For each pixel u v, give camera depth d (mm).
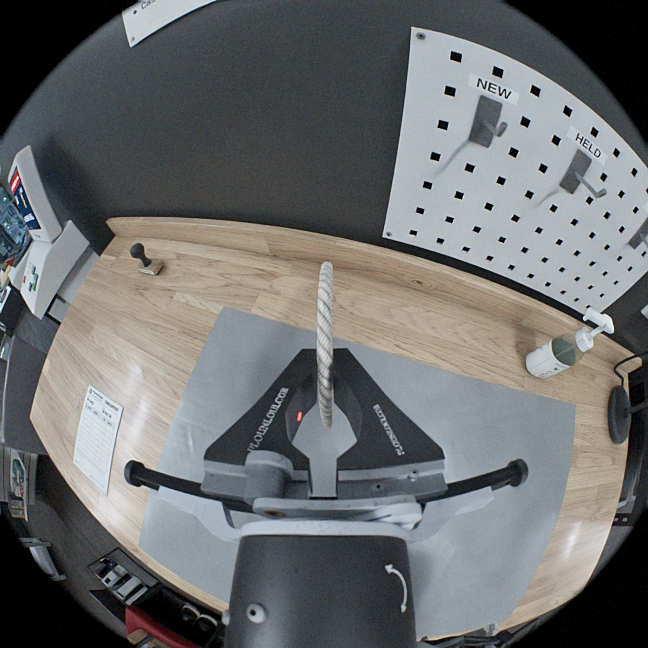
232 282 401
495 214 215
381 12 75
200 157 285
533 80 67
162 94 177
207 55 132
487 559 179
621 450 184
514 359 317
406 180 229
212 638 346
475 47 70
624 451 179
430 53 95
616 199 93
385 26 89
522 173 156
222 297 388
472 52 77
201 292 395
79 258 514
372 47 115
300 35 113
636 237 96
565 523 165
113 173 329
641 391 292
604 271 171
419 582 181
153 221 418
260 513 59
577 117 65
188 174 321
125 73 125
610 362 276
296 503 56
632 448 253
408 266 335
